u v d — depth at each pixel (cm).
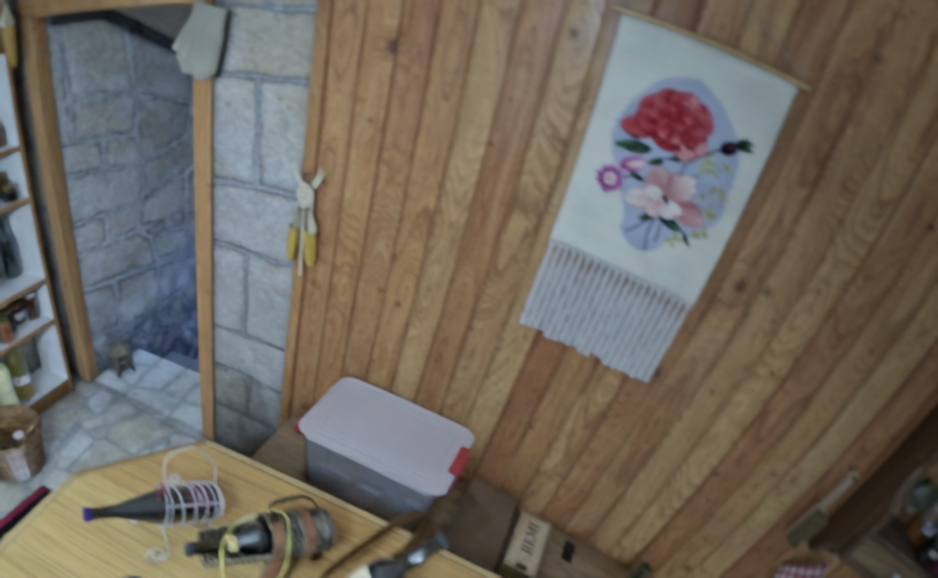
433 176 120.7
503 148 105.8
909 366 72.6
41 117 168.9
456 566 124.9
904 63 39.0
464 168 114.8
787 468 110.0
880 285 68.7
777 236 79.8
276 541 109.4
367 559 124.9
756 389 104.6
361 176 131.1
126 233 245.4
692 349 110.2
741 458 118.2
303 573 121.8
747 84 63.0
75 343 262.4
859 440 91.3
